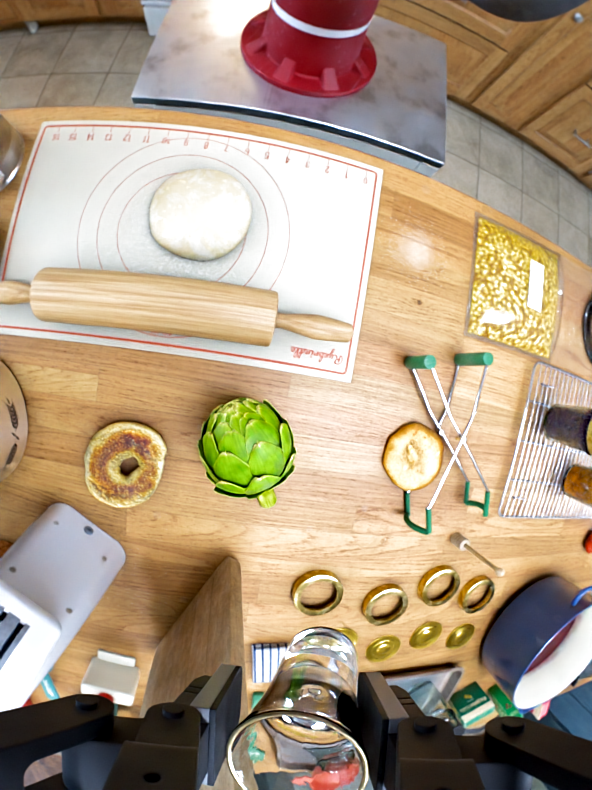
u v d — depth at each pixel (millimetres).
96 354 344
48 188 294
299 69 324
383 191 366
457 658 533
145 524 387
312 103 354
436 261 393
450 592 482
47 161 286
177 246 319
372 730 66
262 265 358
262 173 338
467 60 867
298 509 417
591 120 888
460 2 616
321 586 444
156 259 336
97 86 931
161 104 332
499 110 1078
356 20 244
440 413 429
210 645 278
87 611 280
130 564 392
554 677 492
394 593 451
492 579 506
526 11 113
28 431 342
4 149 244
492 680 579
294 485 411
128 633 408
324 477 416
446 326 410
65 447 354
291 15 243
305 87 339
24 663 163
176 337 356
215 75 324
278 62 322
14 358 325
